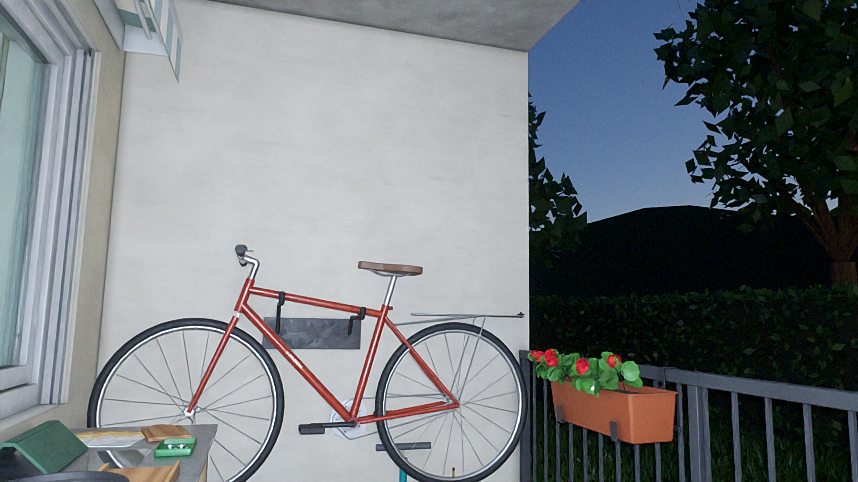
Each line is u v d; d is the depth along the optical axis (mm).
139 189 2473
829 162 7995
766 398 1491
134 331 2403
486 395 2809
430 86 2920
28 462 1317
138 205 2465
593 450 5068
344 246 2697
